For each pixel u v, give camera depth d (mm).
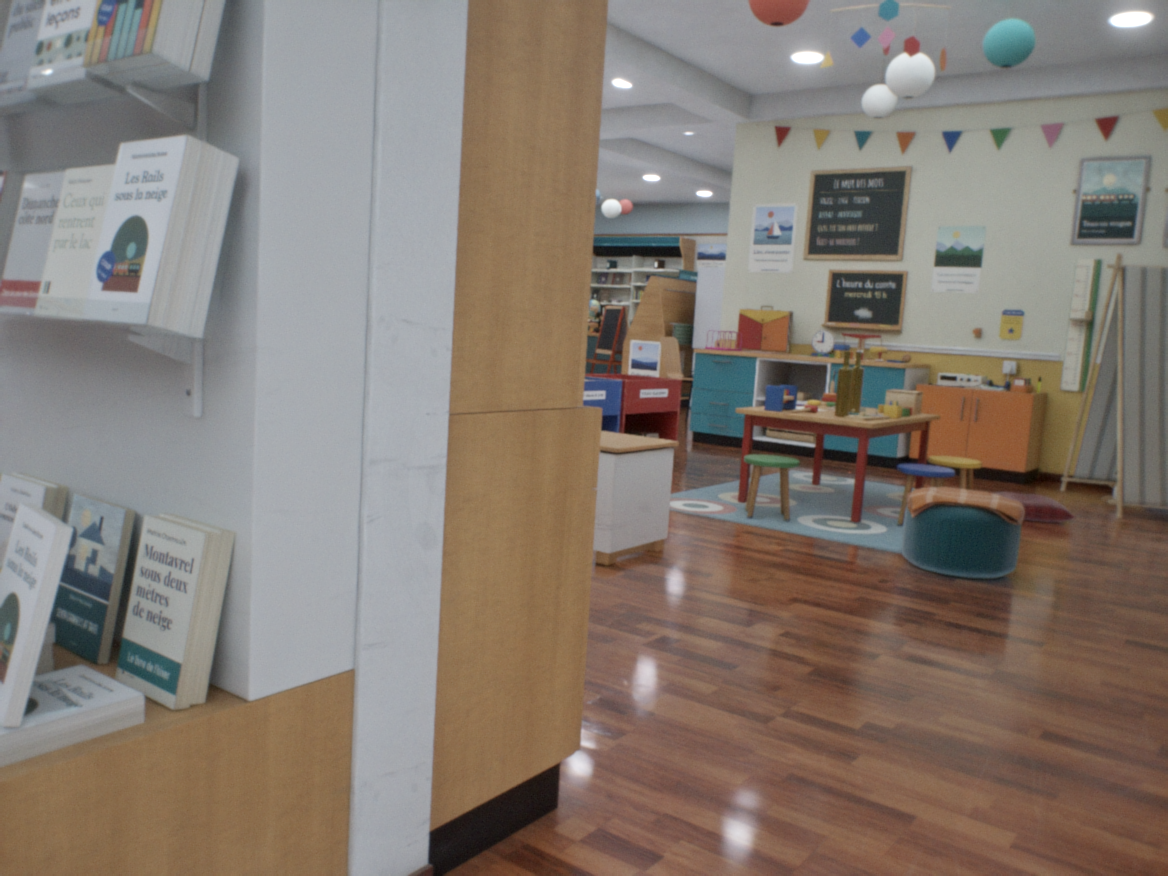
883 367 6943
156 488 1282
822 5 5744
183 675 1149
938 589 3585
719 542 4160
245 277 1141
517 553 1598
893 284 7431
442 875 1546
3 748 988
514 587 1603
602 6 1609
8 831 971
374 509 1300
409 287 1302
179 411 1239
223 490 1192
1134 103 6433
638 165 10546
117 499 1343
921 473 4669
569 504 1699
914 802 1896
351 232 1225
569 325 1637
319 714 1278
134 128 1263
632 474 3672
